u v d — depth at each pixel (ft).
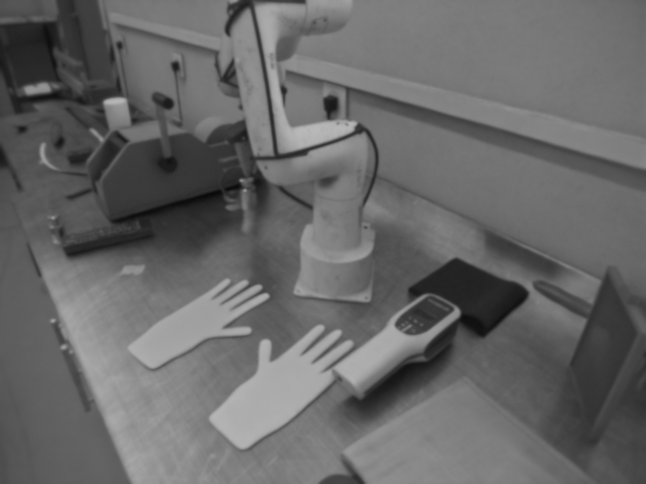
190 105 5.961
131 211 3.287
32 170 4.415
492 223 2.805
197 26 5.119
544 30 2.216
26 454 4.533
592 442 1.753
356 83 3.282
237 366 2.087
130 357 2.130
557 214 2.454
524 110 2.376
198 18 5.041
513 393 1.958
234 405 1.879
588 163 2.245
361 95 3.373
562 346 2.202
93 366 2.080
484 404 1.888
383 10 2.965
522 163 2.525
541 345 2.208
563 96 2.241
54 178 4.249
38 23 10.605
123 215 3.263
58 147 4.978
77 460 4.485
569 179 2.344
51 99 7.047
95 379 2.014
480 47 2.510
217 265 2.790
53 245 2.980
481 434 1.751
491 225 2.815
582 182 2.297
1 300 6.635
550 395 1.948
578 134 2.178
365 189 3.597
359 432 1.792
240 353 2.157
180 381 2.009
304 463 1.679
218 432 1.789
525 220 2.618
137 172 3.198
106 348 2.179
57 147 4.978
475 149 2.739
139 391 1.959
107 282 2.634
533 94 2.357
